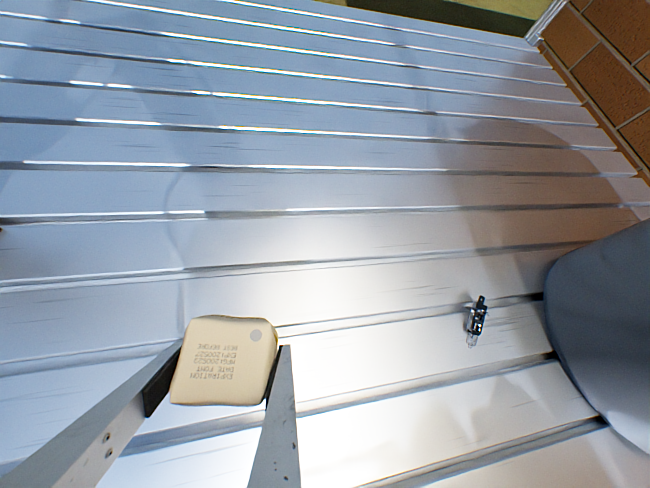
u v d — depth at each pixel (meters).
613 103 0.545
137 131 0.264
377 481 0.188
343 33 0.429
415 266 0.260
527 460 0.202
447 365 0.223
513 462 0.200
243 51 0.356
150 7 0.357
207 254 0.223
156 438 0.174
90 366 0.174
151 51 0.320
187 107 0.292
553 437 0.220
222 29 0.368
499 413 0.214
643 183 0.410
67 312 0.185
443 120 0.378
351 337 0.217
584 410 0.229
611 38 0.546
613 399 0.207
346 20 0.453
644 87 0.500
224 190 0.254
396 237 0.270
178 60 0.322
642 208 0.380
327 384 0.198
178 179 0.250
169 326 0.194
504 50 0.525
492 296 0.262
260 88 0.330
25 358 0.170
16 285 0.196
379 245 0.262
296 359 0.201
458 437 0.200
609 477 0.209
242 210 0.249
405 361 0.217
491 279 0.271
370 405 0.198
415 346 0.224
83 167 0.242
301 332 0.222
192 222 0.233
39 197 0.216
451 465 0.201
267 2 0.424
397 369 0.213
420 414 0.202
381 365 0.212
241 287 0.217
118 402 0.089
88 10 0.330
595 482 0.205
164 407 0.173
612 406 0.210
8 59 0.272
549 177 0.368
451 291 0.255
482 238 0.293
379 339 0.221
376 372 0.209
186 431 0.179
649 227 0.210
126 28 0.330
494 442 0.203
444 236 0.284
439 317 0.241
